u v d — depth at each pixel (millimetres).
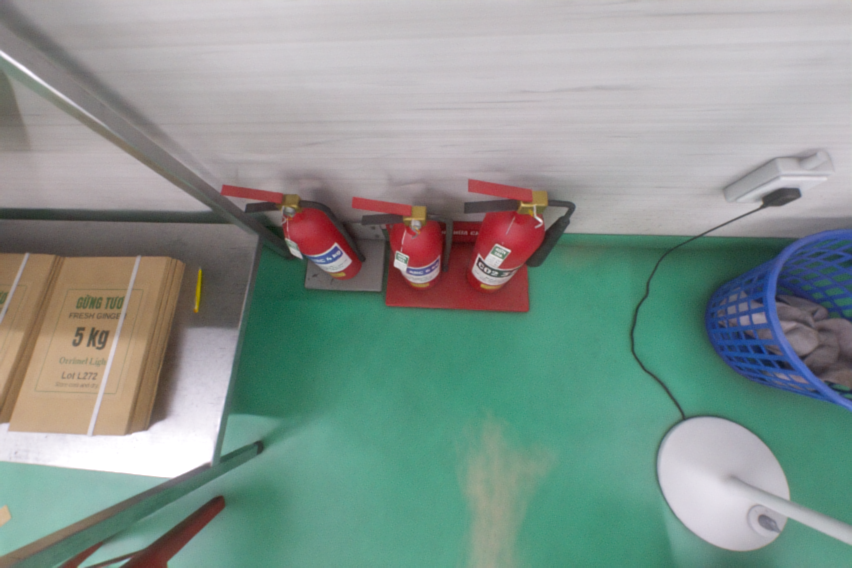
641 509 793
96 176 755
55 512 902
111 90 491
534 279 975
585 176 639
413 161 624
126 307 752
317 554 823
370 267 1008
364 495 851
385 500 844
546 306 950
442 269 915
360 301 1000
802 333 798
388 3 347
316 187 745
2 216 1052
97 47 420
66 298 772
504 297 947
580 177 643
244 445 910
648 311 922
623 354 896
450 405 895
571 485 819
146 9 368
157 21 381
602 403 866
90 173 743
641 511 792
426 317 970
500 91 451
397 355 945
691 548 764
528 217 539
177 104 512
